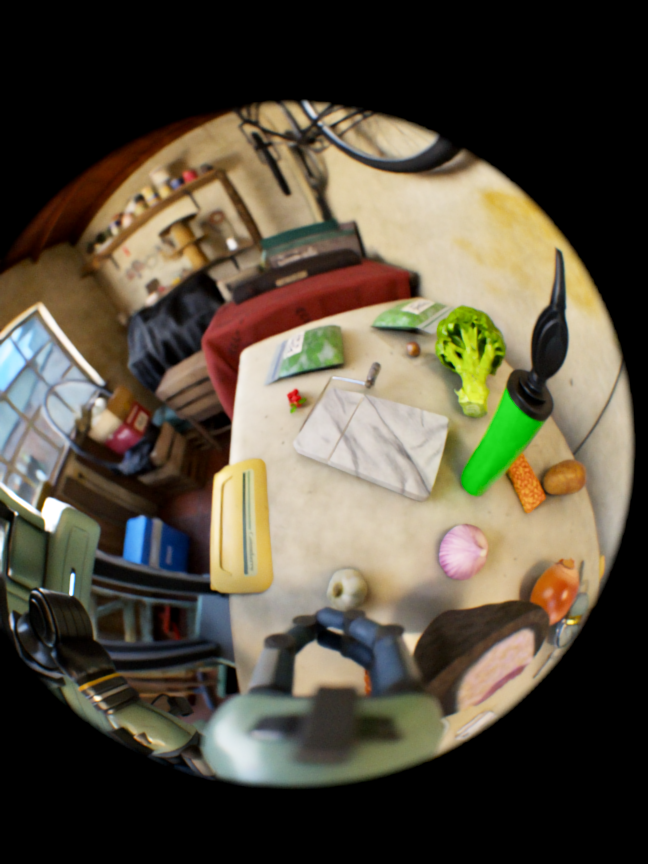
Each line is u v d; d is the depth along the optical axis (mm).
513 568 130
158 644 482
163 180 459
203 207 922
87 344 1145
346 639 108
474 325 206
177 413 1350
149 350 1255
